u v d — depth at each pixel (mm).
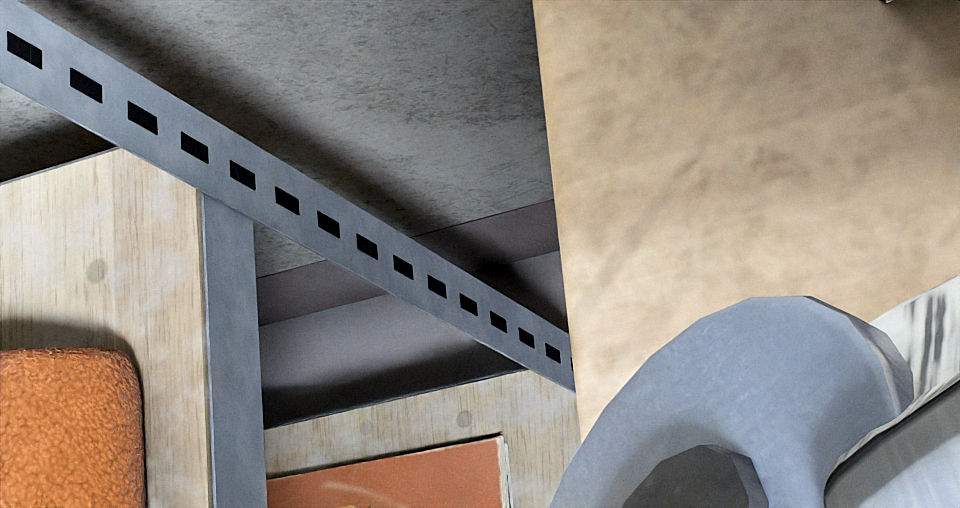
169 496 789
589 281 261
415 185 1222
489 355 1357
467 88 1095
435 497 1217
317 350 1423
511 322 1103
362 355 1405
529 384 1224
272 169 884
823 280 246
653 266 258
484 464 1208
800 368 50
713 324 55
